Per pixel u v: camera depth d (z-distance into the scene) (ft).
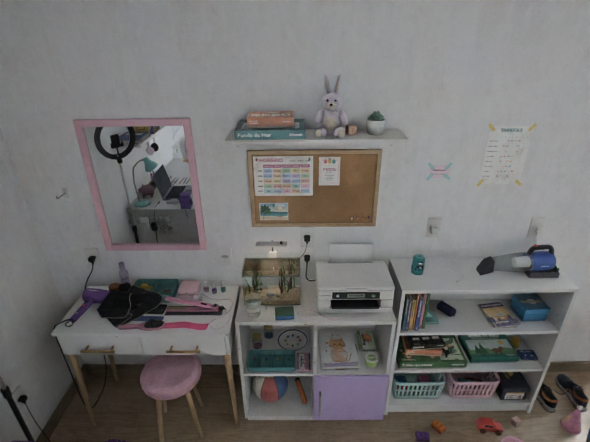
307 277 7.415
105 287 7.396
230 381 6.863
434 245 7.085
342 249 6.911
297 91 5.883
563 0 5.304
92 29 5.504
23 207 6.666
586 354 8.302
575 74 5.741
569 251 7.131
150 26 5.487
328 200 6.635
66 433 7.305
